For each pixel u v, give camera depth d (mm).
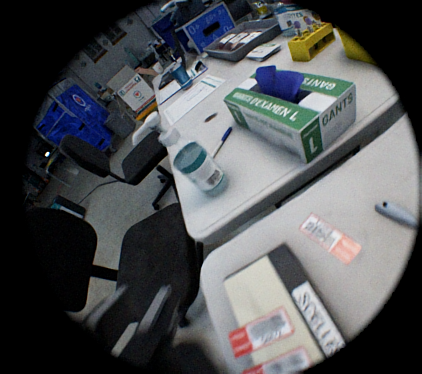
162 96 980
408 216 166
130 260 760
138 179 1218
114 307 84
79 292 580
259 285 206
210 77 750
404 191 190
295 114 254
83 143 1183
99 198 2637
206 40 1041
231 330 212
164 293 98
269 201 312
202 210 351
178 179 451
